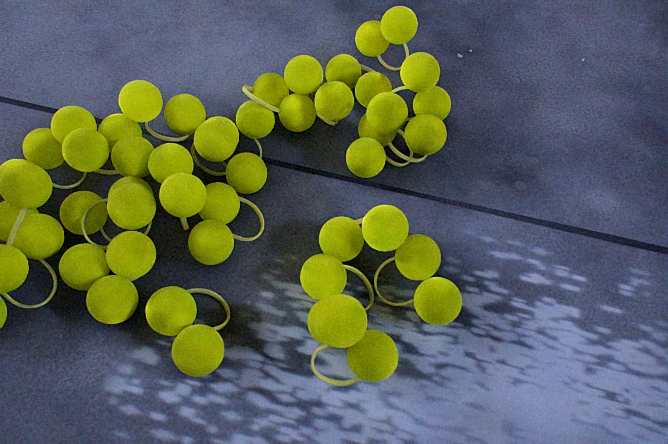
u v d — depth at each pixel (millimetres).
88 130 396
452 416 338
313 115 451
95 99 479
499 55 528
